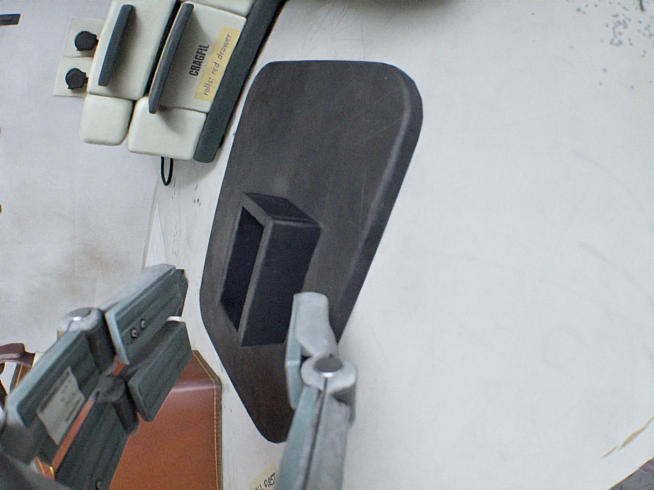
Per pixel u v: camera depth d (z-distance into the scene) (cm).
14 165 45.5
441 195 12.9
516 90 10.1
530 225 9.9
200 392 28.5
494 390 10.4
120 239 71.1
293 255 16.3
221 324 26.6
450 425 11.6
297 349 9.6
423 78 13.5
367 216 14.2
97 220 64.8
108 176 60.1
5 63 32.0
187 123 27.9
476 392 11.0
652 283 6.3
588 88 7.8
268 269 15.9
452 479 11.0
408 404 13.4
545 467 8.1
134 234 72.4
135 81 23.4
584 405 7.6
